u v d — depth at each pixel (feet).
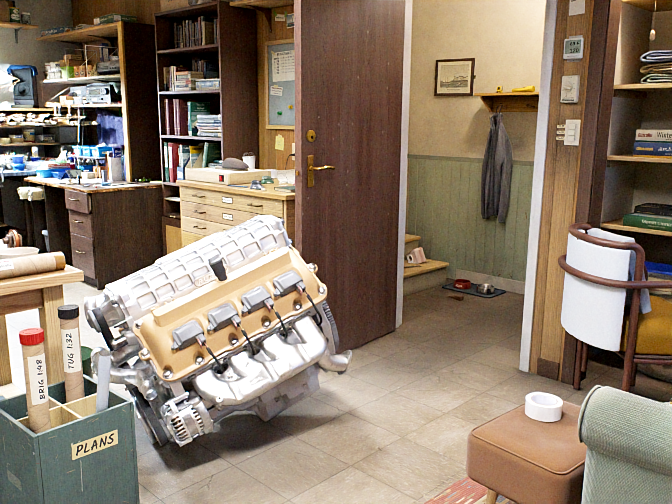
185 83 14.735
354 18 10.272
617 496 4.727
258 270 7.578
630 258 8.215
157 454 7.950
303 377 8.579
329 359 7.814
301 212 9.900
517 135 14.846
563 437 6.286
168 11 14.700
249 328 7.440
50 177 17.313
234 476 7.478
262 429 8.604
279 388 8.435
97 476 6.108
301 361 7.546
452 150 16.150
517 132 14.836
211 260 7.335
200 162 15.232
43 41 19.837
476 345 11.837
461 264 16.424
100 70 17.021
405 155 12.222
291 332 8.404
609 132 10.338
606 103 9.324
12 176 18.337
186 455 7.932
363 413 9.090
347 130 10.525
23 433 5.712
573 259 8.782
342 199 10.672
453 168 16.181
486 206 14.964
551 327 10.241
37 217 17.681
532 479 5.871
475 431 6.430
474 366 10.837
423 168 16.835
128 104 16.198
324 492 7.174
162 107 15.602
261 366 7.452
